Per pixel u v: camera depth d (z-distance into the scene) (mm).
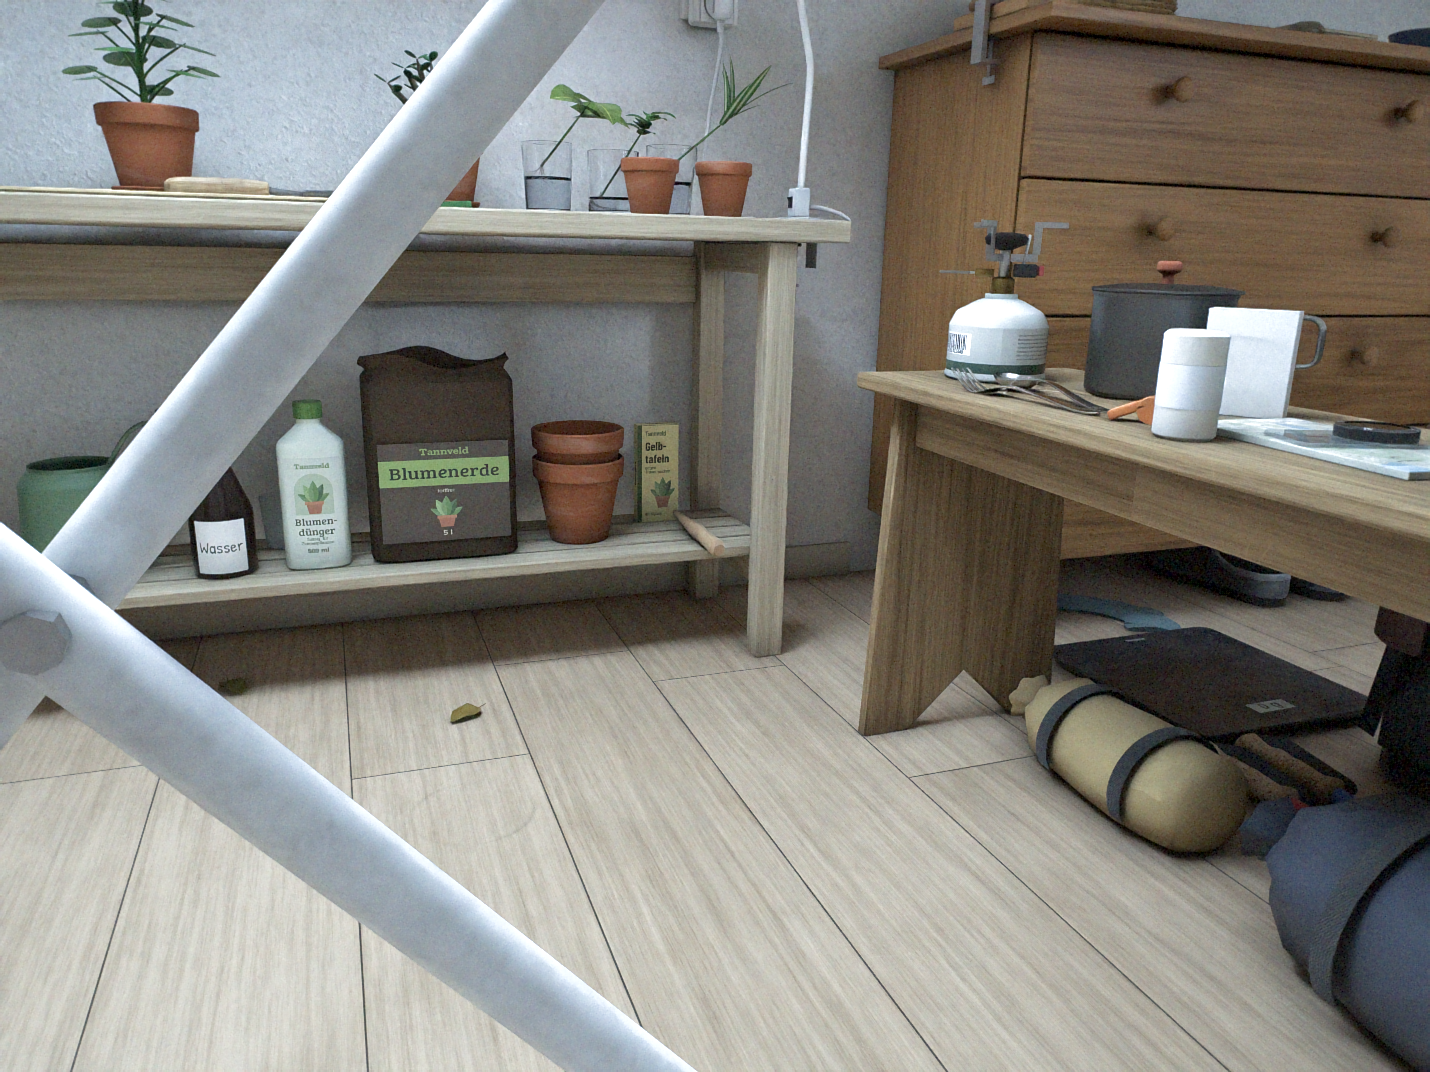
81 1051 734
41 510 1196
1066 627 1621
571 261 1518
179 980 806
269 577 1280
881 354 1752
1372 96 1529
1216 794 984
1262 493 667
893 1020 781
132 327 1388
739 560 1519
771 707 1313
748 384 1719
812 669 1435
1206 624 1649
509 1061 734
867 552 1884
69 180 1322
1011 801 1099
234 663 1411
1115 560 1988
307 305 218
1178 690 1333
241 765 214
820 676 1412
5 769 1118
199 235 1388
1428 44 1583
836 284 1728
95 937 854
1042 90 1339
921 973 833
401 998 793
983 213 1455
